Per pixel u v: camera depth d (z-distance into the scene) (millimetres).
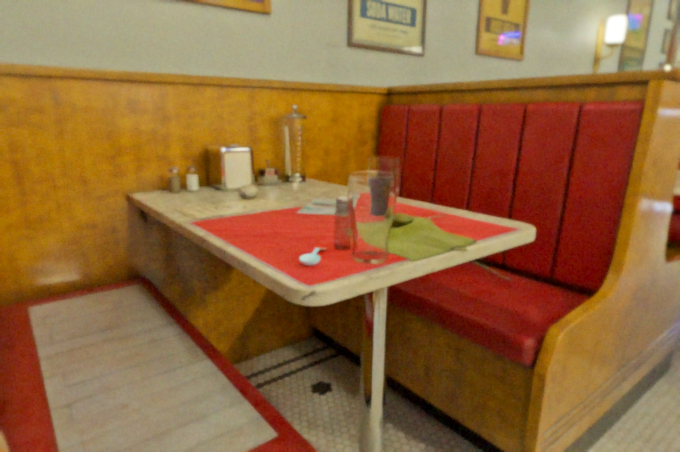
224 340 1758
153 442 739
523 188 1496
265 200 1316
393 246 868
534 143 1454
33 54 1224
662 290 1508
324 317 1874
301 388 1661
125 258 1464
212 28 1507
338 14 1804
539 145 1441
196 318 1665
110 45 1332
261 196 1397
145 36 1386
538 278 1582
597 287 1333
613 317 1258
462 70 2345
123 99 1367
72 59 1281
